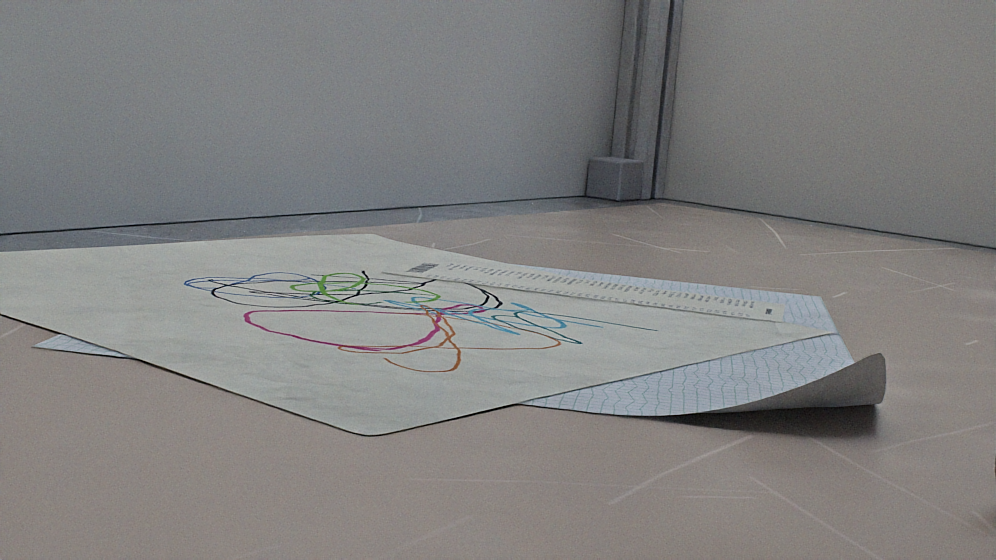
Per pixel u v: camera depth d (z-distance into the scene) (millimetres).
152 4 876
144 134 887
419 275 770
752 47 1284
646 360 607
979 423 550
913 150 1204
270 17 957
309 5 985
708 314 730
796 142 1266
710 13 1306
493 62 1166
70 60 834
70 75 836
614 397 539
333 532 371
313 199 1020
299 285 713
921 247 1111
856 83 1229
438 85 1113
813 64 1251
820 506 428
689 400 545
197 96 917
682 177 1337
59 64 829
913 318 778
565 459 455
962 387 613
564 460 453
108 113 862
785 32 1264
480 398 519
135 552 345
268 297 675
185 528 364
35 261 708
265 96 965
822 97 1248
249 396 496
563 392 539
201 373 521
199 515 375
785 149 1273
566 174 1281
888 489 452
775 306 772
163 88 893
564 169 1277
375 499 400
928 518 425
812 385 509
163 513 374
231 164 950
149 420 458
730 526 403
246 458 427
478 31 1143
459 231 975
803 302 797
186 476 406
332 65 1013
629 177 1296
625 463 456
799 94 1261
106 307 622
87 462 411
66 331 569
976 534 414
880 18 1212
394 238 915
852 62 1229
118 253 750
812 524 411
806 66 1255
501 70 1176
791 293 829
